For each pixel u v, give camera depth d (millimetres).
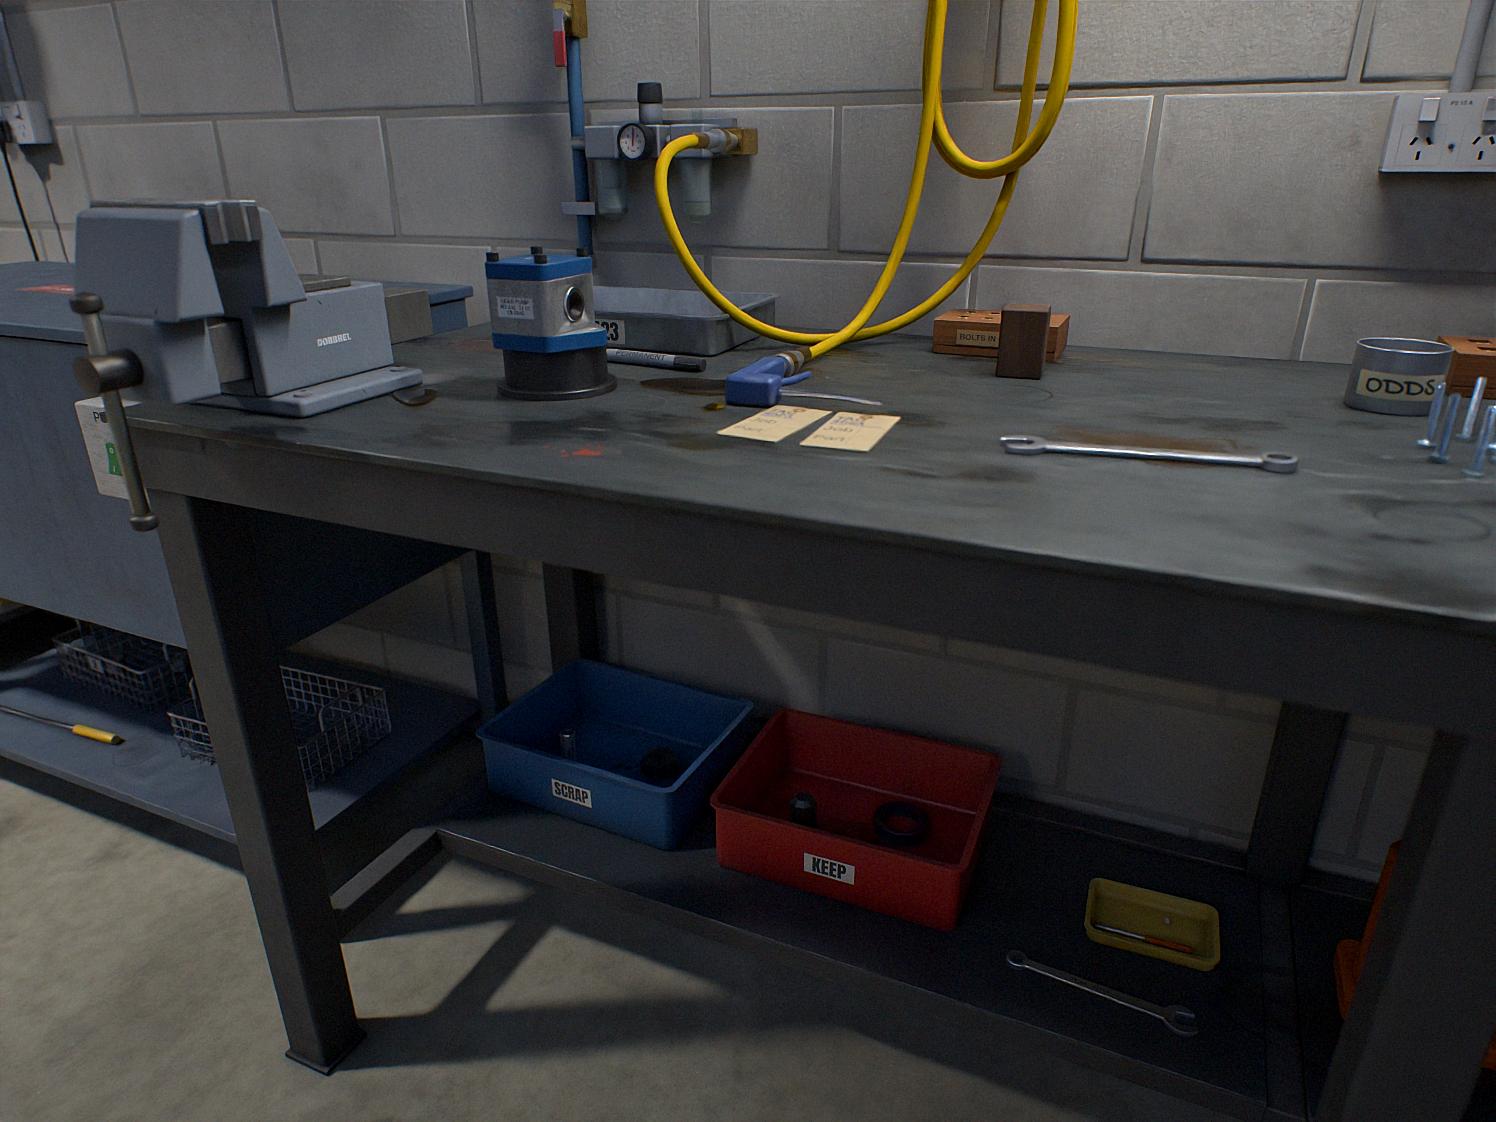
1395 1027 652
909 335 1351
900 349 1255
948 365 1159
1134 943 1207
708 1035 1357
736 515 703
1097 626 632
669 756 1580
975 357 1203
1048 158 1223
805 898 1314
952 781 1468
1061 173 1223
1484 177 1054
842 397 944
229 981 1451
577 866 1376
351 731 1784
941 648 1534
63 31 1842
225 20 1675
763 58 1325
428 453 830
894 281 1357
